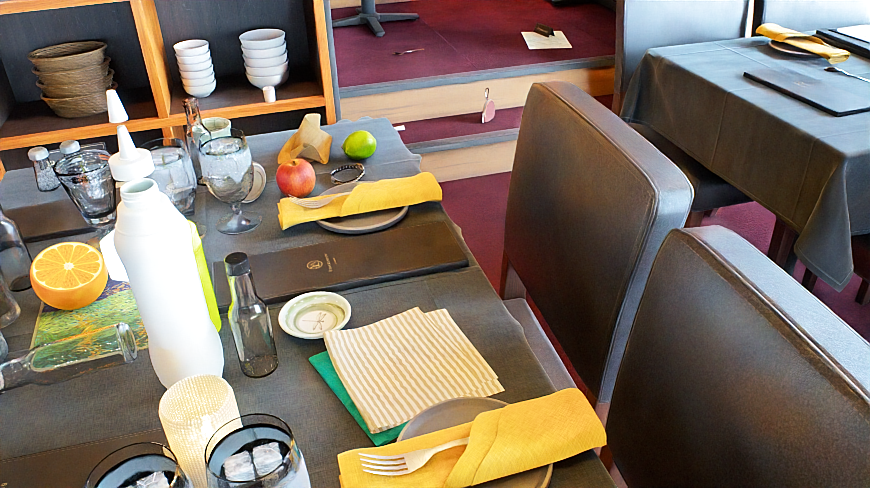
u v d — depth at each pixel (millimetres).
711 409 696
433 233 1085
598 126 1003
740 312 665
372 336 882
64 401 807
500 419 709
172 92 2399
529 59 3139
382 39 3480
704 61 1817
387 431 753
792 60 1813
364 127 1489
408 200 1143
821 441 562
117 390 821
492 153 2878
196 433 648
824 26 2174
